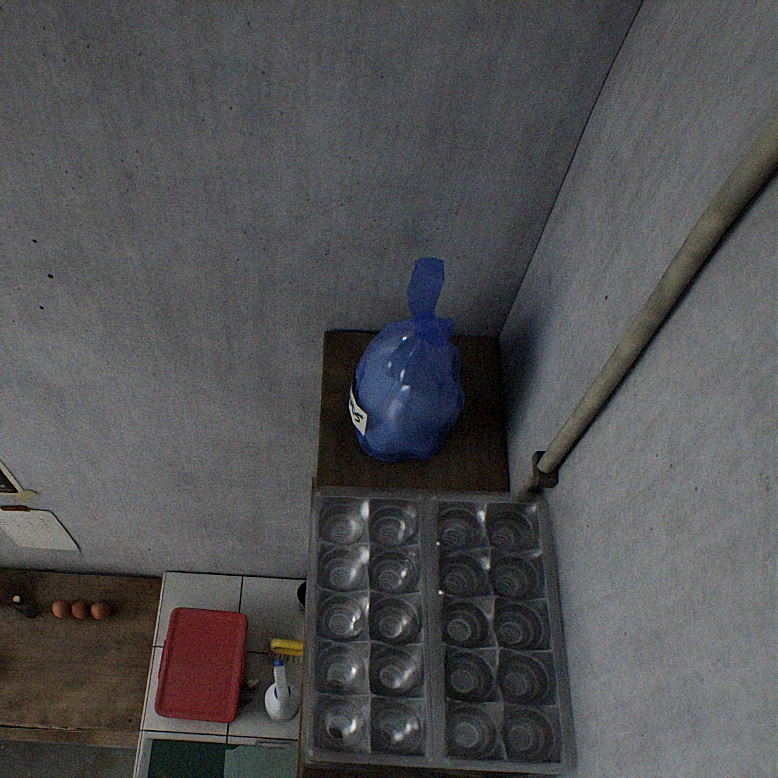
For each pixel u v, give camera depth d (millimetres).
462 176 604
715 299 357
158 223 681
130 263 734
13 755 2289
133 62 524
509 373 751
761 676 306
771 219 315
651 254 431
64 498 1302
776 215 312
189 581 1626
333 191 632
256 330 819
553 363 614
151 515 1346
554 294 619
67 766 2273
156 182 635
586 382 537
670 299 388
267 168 613
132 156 609
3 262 742
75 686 1571
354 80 528
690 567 375
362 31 491
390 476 728
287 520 1322
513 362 738
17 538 1509
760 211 323
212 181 630
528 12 473
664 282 383
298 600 1502
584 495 530
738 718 321
